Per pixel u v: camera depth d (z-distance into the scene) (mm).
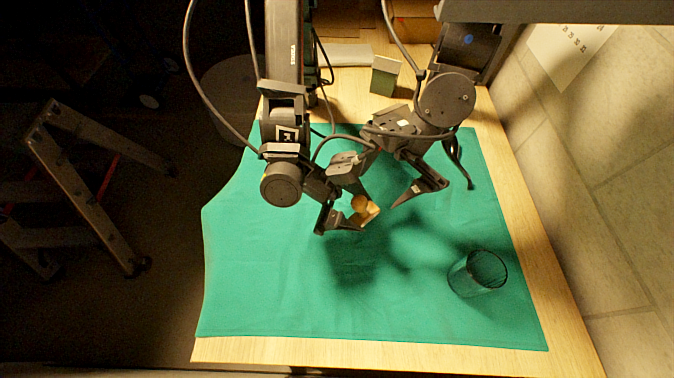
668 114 397
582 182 525
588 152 516
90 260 1455
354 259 551
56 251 1480
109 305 1338
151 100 1961
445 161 689
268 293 514
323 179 454
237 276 531
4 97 2122
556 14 221
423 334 481
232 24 2742
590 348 475
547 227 605
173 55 2148
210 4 2952
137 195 1671
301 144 429
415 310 502
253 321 489
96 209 1158
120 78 2266
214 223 587
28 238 1211
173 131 1958
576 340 481
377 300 510
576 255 532
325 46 946
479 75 356
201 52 2479
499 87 805
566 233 556
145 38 1994
